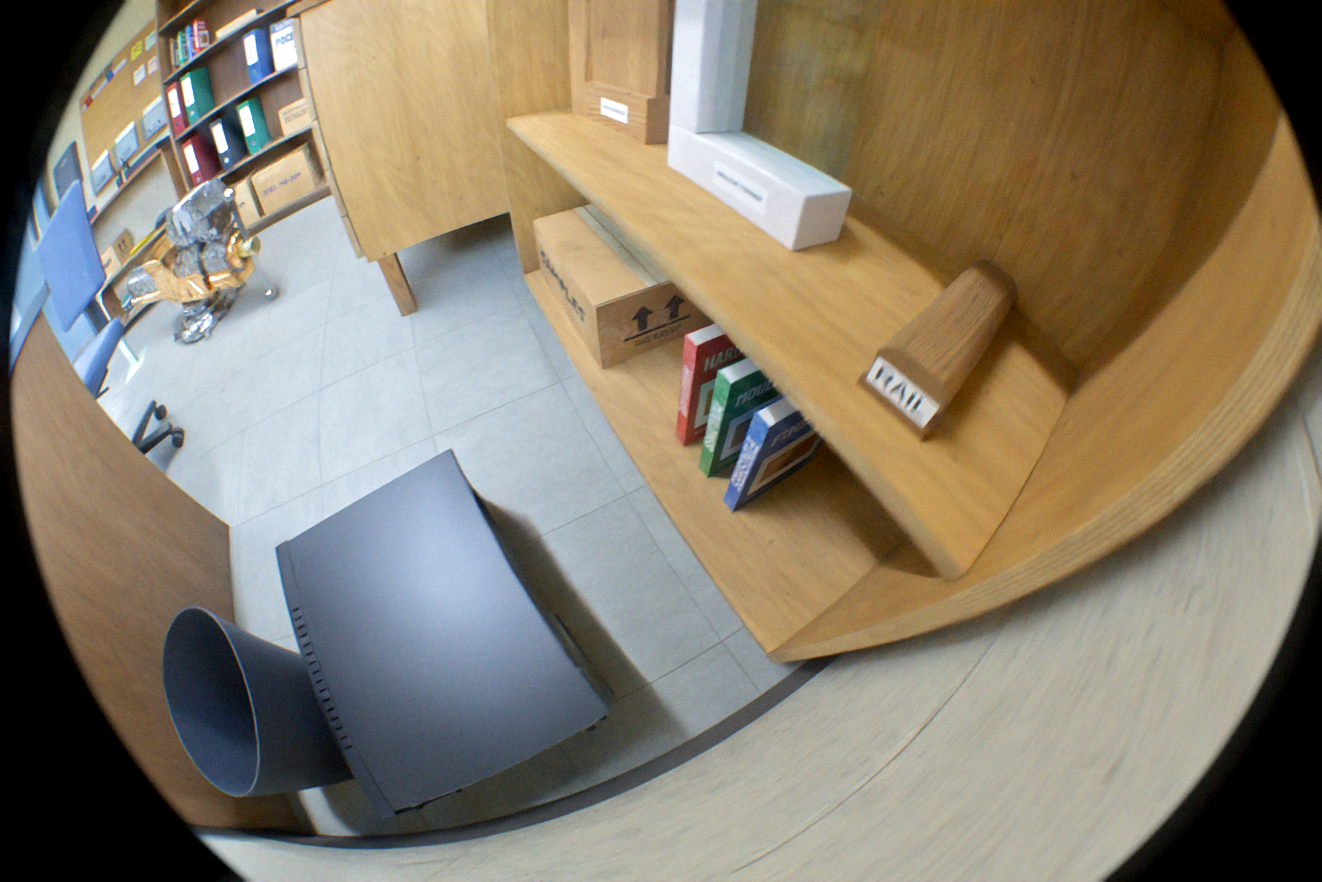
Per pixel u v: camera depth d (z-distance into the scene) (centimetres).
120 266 68.4
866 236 41.0
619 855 14.5
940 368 21.4
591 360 80.9
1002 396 26.6
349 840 16.4
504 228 129.5
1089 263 25.2
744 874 8.6
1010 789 5.1
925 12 27.0
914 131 37.0
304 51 40.4
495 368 88.4
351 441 72.3
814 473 66.6
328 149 58.4
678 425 67.4
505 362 89.7
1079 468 13.7
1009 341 31.3
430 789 23.9
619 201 42.2
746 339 29.5
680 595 59.7
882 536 58.9
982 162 31.7
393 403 79.9
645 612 57.6
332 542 42.5
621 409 73.6
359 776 21.7
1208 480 6.3
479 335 95.0
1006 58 22.9
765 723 33.8
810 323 30.4
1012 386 27.4
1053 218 27.2
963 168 34.0
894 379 23.6
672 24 60.9
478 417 79.5
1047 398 26.8
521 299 104.4
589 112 64.4
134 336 87.7
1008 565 13.4
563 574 60.7
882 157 42.5
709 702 48.3
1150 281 17.6
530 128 62.8
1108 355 21.2
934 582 21.8
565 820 25.4
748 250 36.7
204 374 78.7
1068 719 5.9
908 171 40.3
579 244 79.8
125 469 22.0
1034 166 26.6
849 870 6.0
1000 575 13.6
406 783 23.4
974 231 36.3
